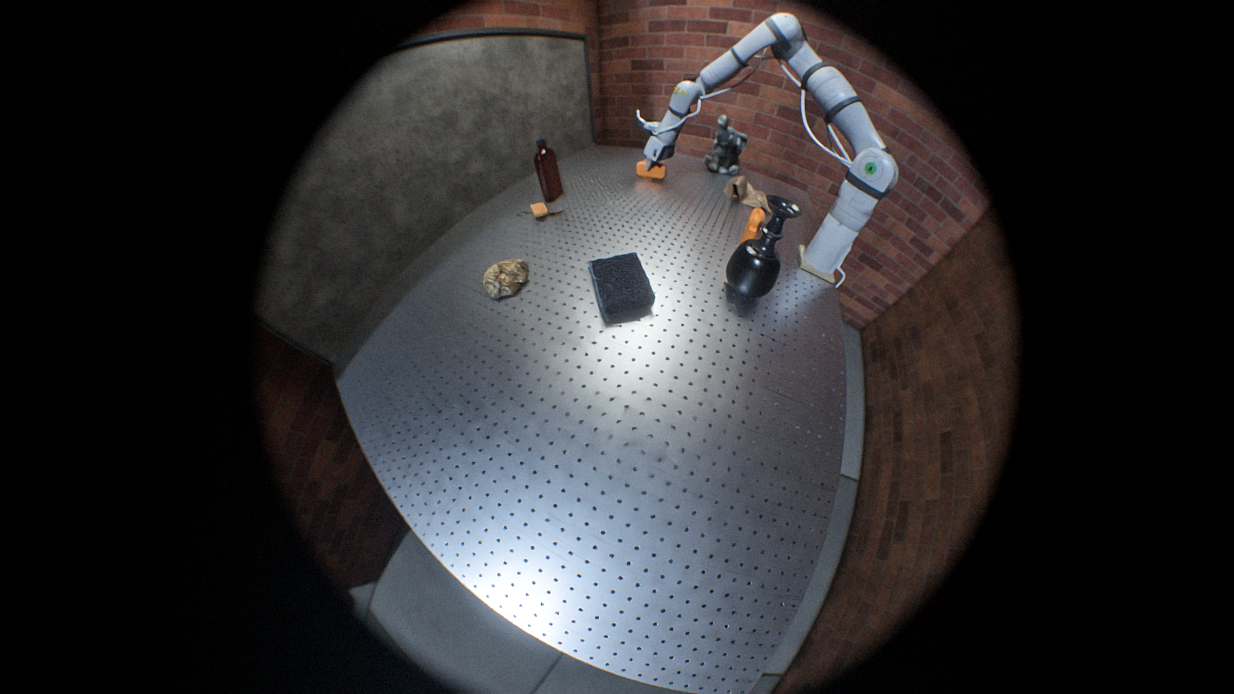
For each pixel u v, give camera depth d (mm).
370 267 400
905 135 344
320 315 283
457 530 218
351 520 416
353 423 275
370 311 440
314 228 193
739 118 767
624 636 159
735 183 591
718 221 570
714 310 406
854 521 726
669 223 554
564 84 627
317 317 275
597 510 252
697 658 134
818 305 421
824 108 227
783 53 201
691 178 745
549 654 474
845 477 881
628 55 634
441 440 284
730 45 449
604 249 496
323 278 266
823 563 658
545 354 363
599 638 156
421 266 520
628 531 238
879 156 192
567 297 423
